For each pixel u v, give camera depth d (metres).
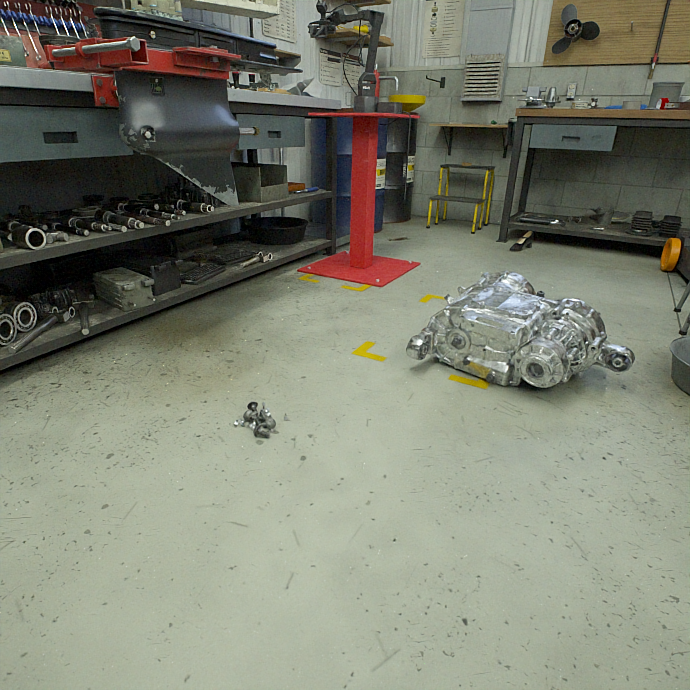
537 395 1.466
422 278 2.586
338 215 3.520
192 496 1.042
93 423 1.288
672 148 3.298
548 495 1.063
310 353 1.710
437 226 3.970
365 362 1.652
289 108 2.314
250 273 2.347
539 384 1.389
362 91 2.323
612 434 1.281
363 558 0.899
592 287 2.496
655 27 3.087
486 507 1.027
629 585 0.851
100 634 0.752
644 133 3.348
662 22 3.043
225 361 1.640
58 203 2.126
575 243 3.477
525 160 3.805
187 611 0.793
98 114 1.504
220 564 0.881
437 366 1.634
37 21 1.768
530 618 0.791
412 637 0.759
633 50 3.190
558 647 0.746
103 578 0.847
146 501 1.025
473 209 4.158
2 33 1.673
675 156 3.307
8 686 0.676
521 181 3.878
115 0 2.128
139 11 1.205
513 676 0.705
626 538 0.951
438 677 0.703
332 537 0.945
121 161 2.342
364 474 1.119
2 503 1.008
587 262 2.975
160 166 2.553
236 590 0.832
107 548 0.908
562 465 1.159
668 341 1.864
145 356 1.665
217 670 0.706
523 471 1.137
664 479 1.116
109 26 1.139
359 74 4.062
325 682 0.694
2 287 1.766
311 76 3.509
